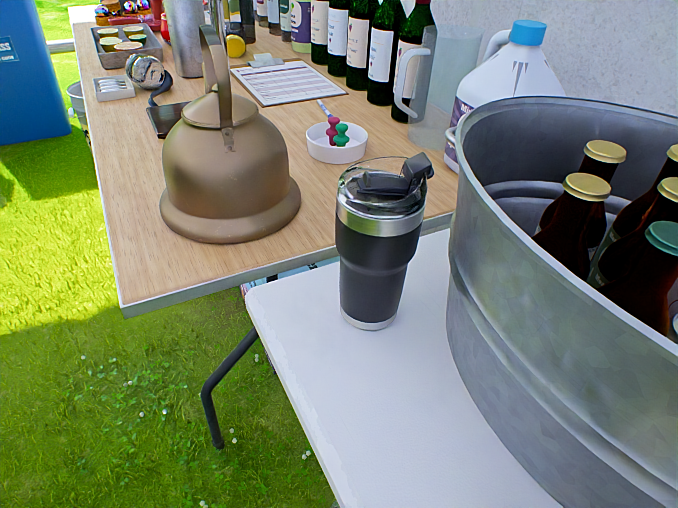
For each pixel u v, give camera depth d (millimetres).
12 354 1404
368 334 531
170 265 614
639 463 289
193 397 1310
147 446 1192
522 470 411
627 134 509
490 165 534
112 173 798
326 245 659
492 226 349
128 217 697
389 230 427
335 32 1153
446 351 515
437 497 391
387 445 426
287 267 643
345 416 448
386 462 413
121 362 1396
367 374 487
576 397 315
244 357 1426
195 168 600
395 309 528
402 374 489
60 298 1577
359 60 1098
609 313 257
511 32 696
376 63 1015
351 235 444
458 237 441
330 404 458
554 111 519
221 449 1168
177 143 614
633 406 276
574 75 915
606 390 289
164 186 769
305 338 523
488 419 440
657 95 787
